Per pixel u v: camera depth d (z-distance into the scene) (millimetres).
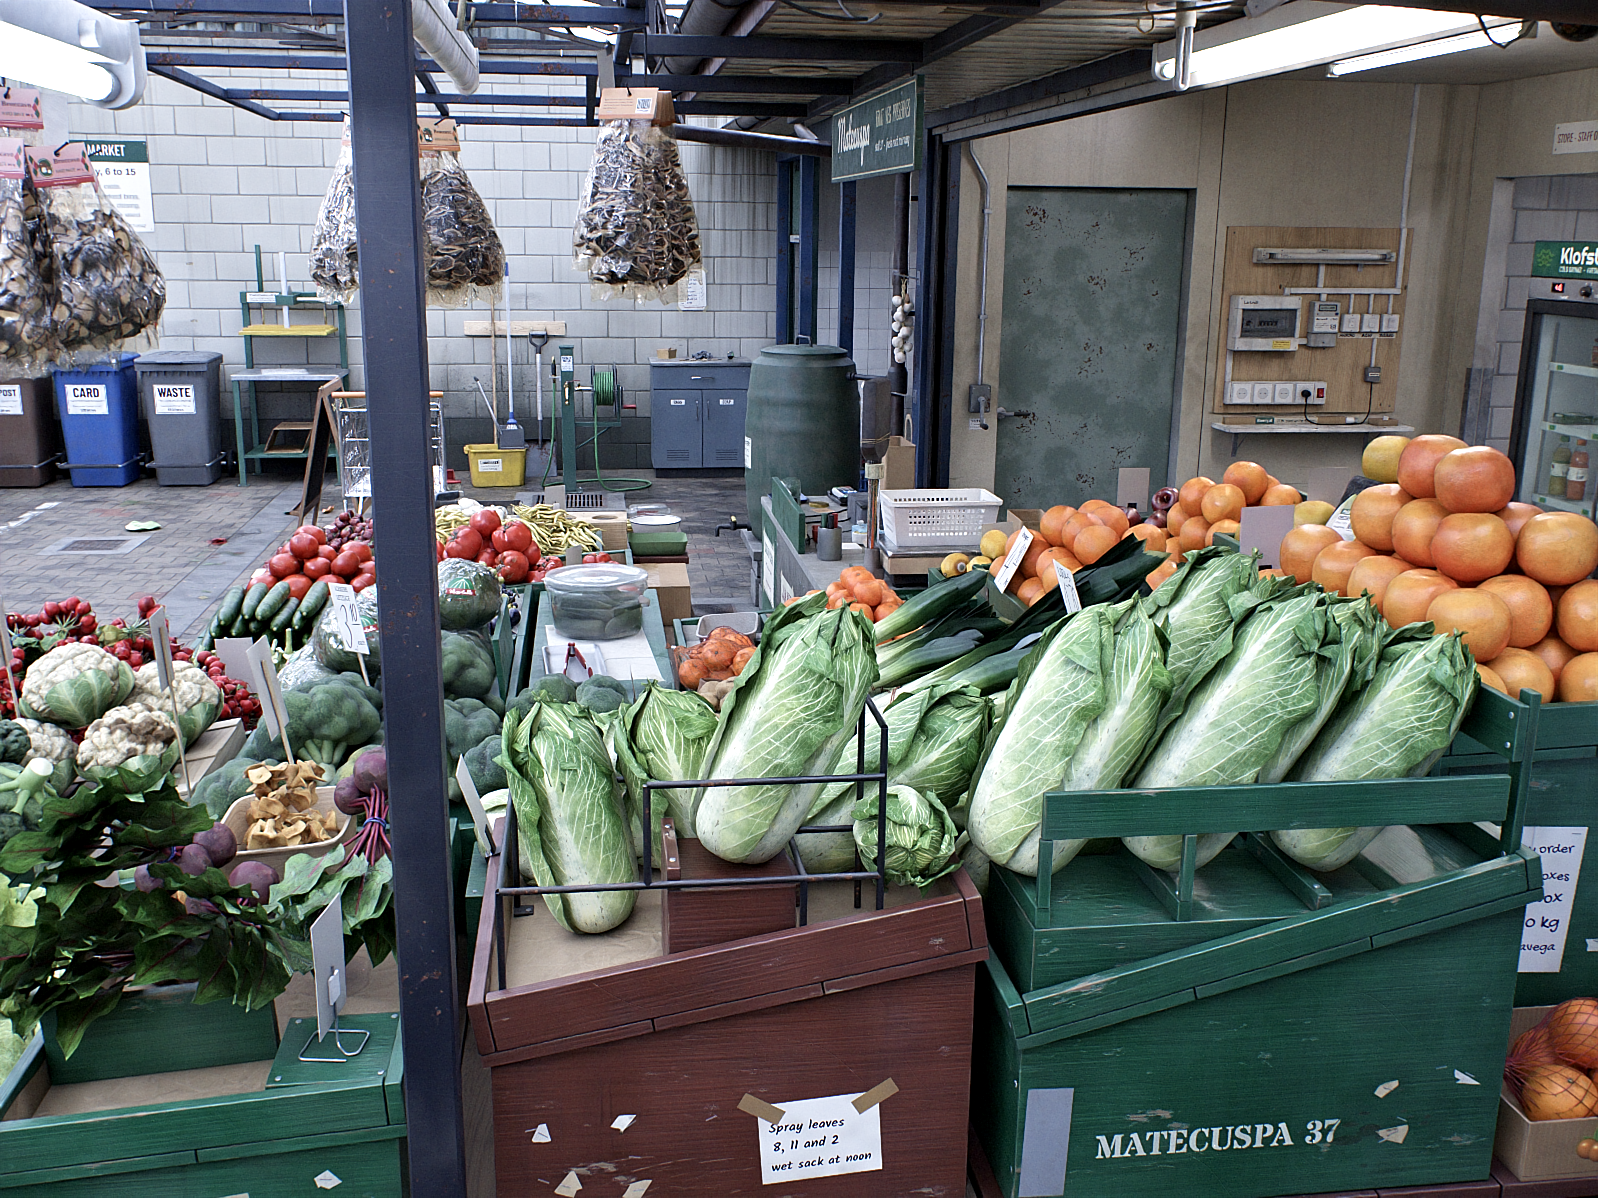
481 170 10974
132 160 10639
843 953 1555
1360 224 6794
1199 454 6958
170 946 1585
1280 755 1583
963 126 5911
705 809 1564
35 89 2511
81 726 2649
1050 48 3973
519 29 10818
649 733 1657
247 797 2115
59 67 1203
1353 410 6983
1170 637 1785
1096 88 4372
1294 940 1588
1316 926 1588
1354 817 1582
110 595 7569
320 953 1577
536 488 10751
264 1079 1633
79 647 2634
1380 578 2113
